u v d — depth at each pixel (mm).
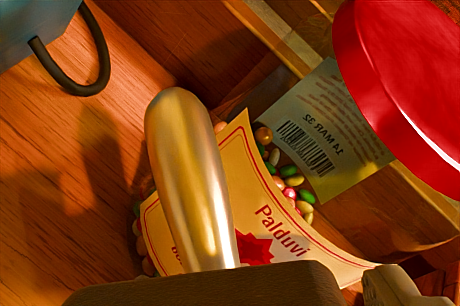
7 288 234
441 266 357
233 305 53
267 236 206
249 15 320
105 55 326
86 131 298
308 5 613
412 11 209
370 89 169
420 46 197
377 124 170
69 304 59
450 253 348
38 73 299
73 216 269
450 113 183
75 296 61
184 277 62
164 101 168
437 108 179
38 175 269
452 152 168
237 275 60
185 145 163
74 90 292
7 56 262
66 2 272
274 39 322
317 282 56
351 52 175
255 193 201
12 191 257
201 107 172
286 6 624
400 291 132
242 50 326
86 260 261
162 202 165
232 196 210
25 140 274
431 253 355
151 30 345
